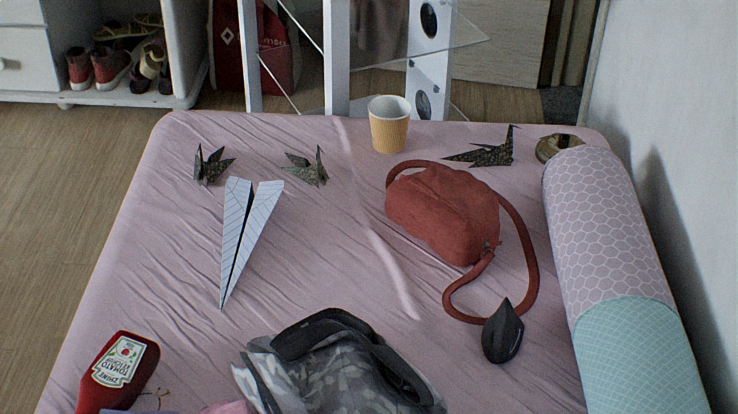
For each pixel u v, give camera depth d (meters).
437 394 1.283
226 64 2.959
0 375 2.079
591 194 1.501
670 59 1.577
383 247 1.593
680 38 1.525
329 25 1.863
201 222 1.646
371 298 1.504
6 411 2.000
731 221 1.255
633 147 1.800
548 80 3.080
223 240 1.568
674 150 1.530
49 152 2.757
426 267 1.564
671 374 1.201
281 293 1.511
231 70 2.975
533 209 1.689
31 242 2.436
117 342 1.343
